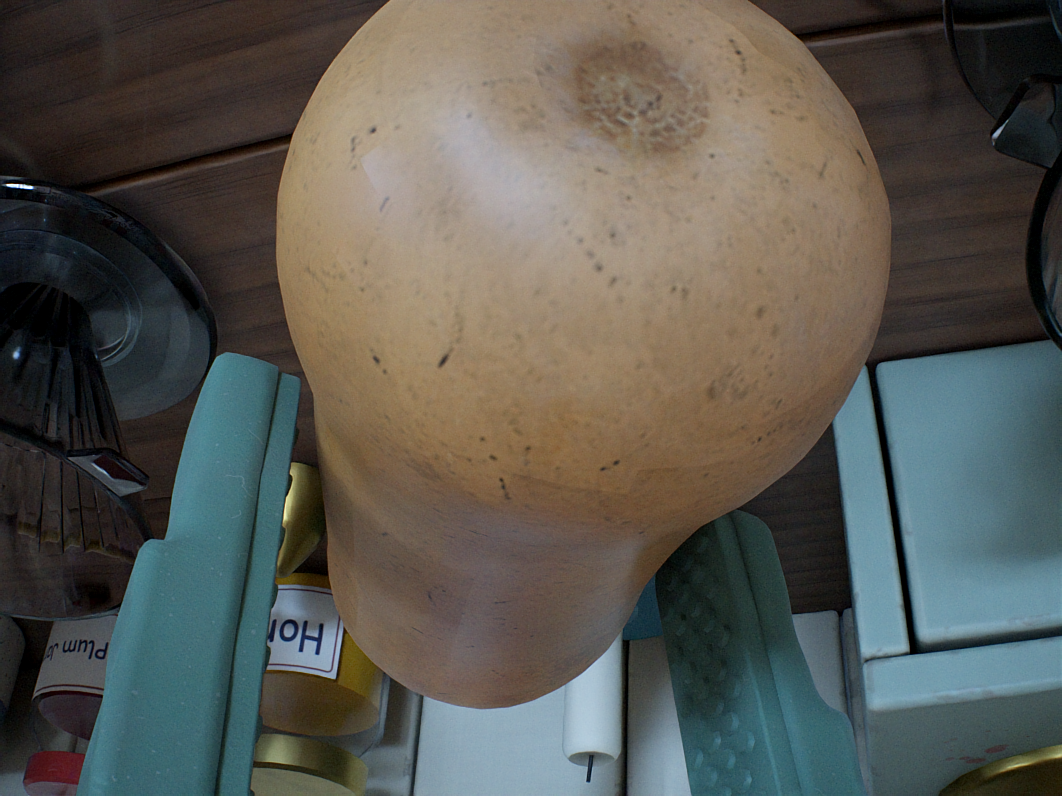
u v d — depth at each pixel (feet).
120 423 1.355
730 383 0.288
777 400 0.299
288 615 1.515
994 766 1.068
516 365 0.280
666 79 0.303
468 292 0.276
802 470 1.366
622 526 0.325
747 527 0.521
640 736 1.596
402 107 0.286
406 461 0.319
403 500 0.364
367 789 1.656
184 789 0.302
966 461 1.082
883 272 0.321
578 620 0.465
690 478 0.306
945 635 0.983
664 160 0.288
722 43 0.309
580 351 0.277
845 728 0.447
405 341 0.288
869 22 0.877
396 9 0.312
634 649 1.685
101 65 0.935
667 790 1.534
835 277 0.296
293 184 0.314
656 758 1.569
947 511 1.055
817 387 0.307
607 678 1.331
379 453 0.329
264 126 0.988
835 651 1.593
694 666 0.492
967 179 0.995
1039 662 0.944
